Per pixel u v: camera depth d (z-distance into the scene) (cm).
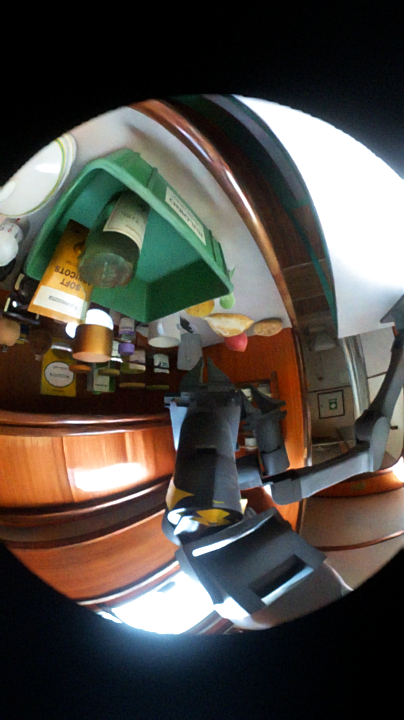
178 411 19.1
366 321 43.8
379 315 38.5
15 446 21.7
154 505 41.9
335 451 174.4
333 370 256.2
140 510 38.3
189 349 78.9
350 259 20.6
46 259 15.2
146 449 52.7
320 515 70.1
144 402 89.2
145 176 9.8
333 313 60.5
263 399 39.8
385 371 103.0
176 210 13.6
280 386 58.1
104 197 13.5
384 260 17.7
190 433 16.7
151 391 89.6
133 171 8.3
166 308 30.0
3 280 16.0
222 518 9.9
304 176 9.6
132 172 8.2
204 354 75.9
